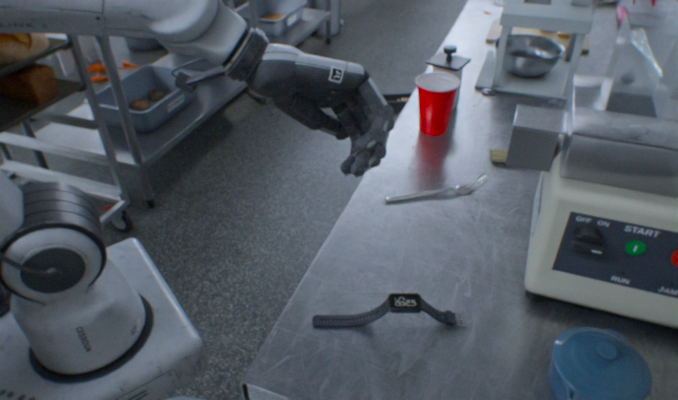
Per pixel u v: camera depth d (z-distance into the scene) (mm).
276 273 2047
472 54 1512
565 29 1169
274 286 1991
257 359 672
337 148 2811
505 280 778
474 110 1226
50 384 677
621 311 690
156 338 735
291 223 2298
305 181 2561
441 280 781
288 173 2621
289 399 628
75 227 596
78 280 617
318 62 589
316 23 3748
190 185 2550
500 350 677
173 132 2475
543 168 708
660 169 594
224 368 1698
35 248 574
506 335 696
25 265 575
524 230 871
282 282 2007
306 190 2499
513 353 673
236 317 1870
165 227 2291
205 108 2674
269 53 578
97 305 653
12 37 1610
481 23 1735
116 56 3969
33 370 695
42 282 595
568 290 702
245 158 2744
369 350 681
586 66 1427
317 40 4177
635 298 670
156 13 523
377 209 924
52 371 693
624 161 604
